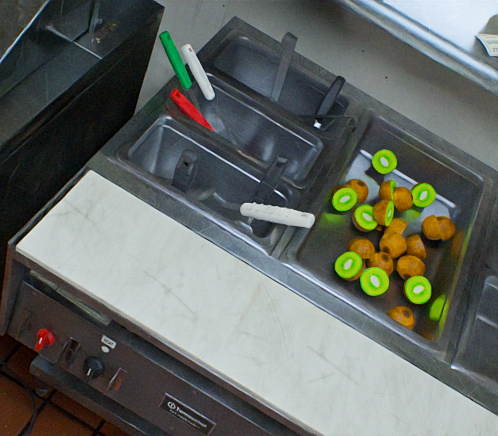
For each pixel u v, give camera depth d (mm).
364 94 1616
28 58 1202
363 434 1071
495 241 1444
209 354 1066
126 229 1157
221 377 1064
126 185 1212
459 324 1276
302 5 1572
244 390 1061
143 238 1157
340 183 1540
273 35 1651
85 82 1316
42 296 1204
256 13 1632
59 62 1288
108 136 1643
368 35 1552
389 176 1613
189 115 1371
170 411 1238
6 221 1340
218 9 1667
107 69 1386
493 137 1584
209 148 1347
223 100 1483
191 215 1220
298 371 1101
